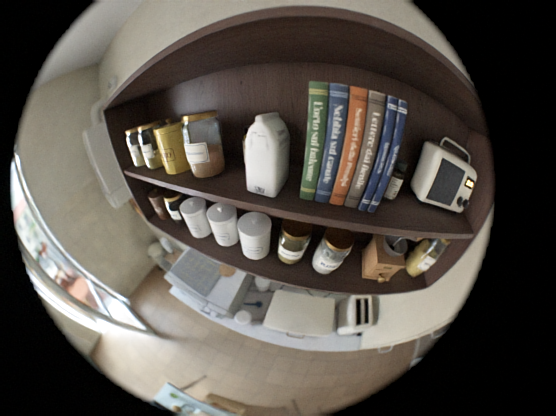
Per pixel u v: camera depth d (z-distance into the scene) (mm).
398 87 183
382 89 212
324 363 565
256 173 261
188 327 1041
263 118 211
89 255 771
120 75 508
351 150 187
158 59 157
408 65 83
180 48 141
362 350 524
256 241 403
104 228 1024
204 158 318
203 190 311
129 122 451
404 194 242
